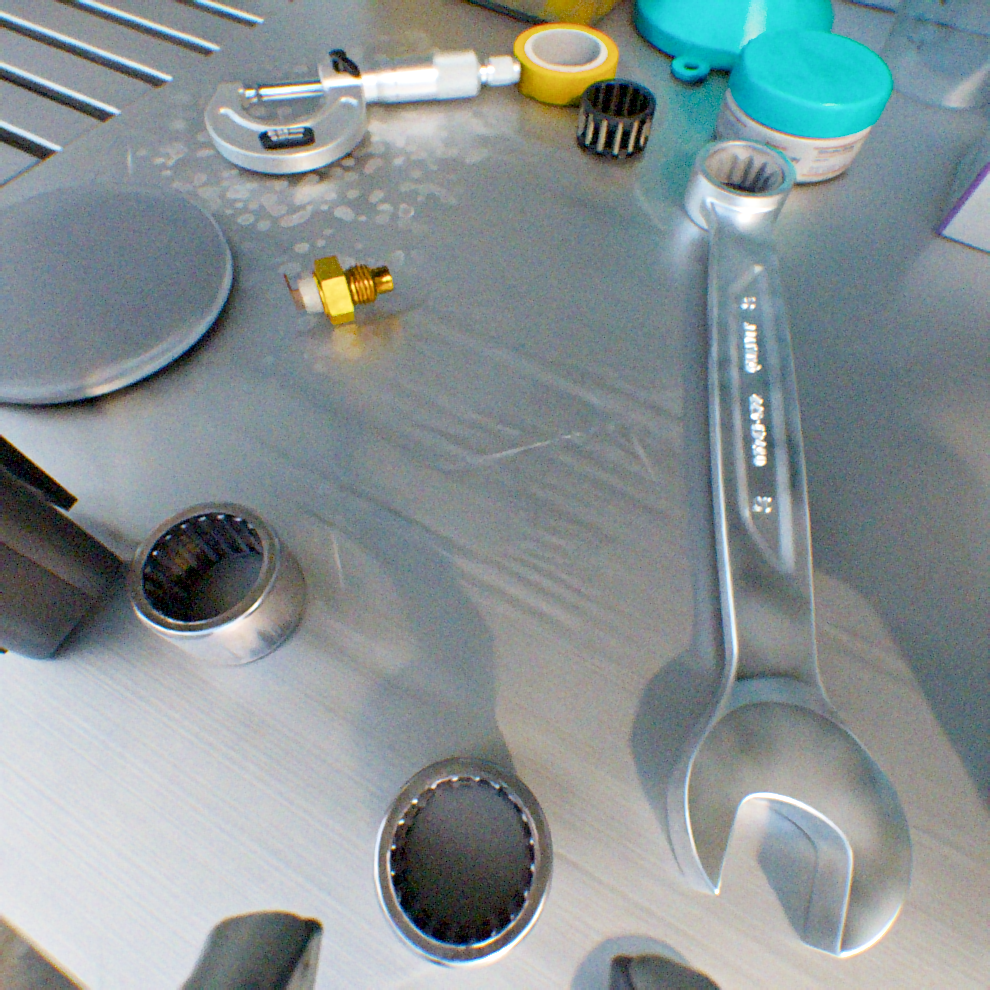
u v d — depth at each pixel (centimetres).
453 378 19.9
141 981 12.3
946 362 20.9
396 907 10.9
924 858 13.6
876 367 20.7
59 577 14.3
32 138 26.0
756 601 15.3
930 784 14.4
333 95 25.7
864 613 16.4
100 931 12.6
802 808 12.8
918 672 15.7
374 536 17.2
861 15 32.9
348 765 14.3
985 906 13.2
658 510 17.8
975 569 17.1
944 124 28.0
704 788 12.9
